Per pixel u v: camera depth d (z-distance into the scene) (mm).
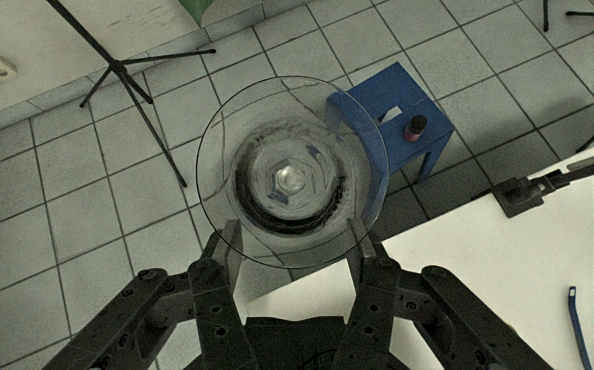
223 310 92
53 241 1344
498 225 508
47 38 1231
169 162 1303
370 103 908
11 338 1245
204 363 73
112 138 1461
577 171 377
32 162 1459
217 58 1539
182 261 1276
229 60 1530
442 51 1450
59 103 1530
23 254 1338
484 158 1295
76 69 1403
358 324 87
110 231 1336
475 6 1504
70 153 1456
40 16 1151
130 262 1292
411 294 114
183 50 1547
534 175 526
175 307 115
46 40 1237
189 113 1465
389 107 900
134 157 1424
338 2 1575
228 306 93
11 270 1323
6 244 1357
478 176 1276
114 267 1291
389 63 1455
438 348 108
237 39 1561
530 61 1401
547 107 1335
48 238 1349
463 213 518
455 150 1314
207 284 110
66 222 1363
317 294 501
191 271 117
